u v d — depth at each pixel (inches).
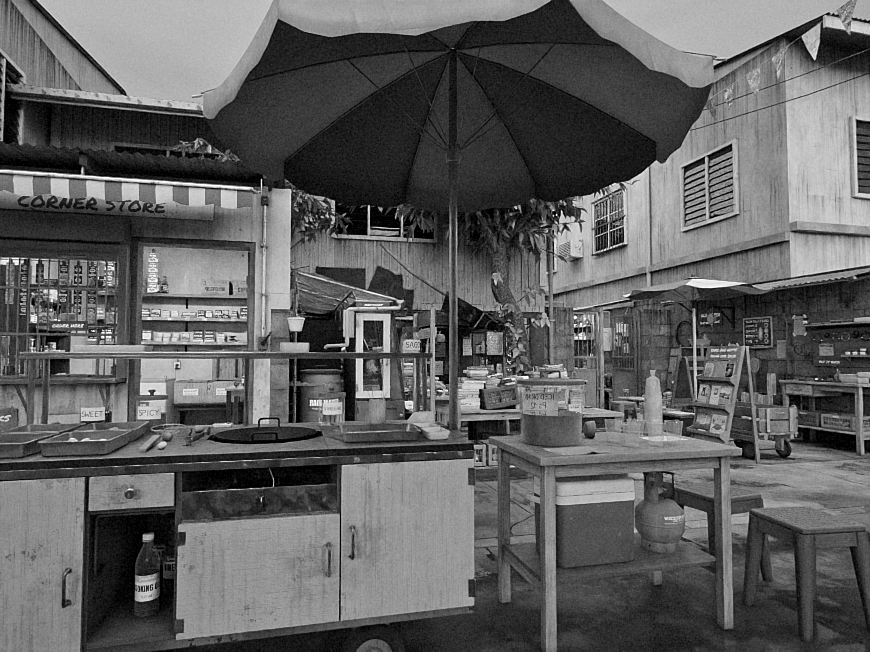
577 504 89.36
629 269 457.87
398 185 126.72
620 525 91.20
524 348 313.52
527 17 72.86
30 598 61.84
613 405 299.70
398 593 71.98
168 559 76.89
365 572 71.04
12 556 61.58
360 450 71.68
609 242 479.45
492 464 201.21
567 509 88.91
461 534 74.38
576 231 543.96
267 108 90.33
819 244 315.58
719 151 362.40
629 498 91.67
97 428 83.10
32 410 82.04
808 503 166.00
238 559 67.35
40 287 165.62
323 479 88.59
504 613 95.28
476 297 362.51
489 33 83.30
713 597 101.59
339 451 71.01
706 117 374.36
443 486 74.04
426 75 97.86
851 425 252.32
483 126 102.04
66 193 137.84
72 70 340.15
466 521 74.63
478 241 327.47
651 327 394.76
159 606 72.78
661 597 101.58
